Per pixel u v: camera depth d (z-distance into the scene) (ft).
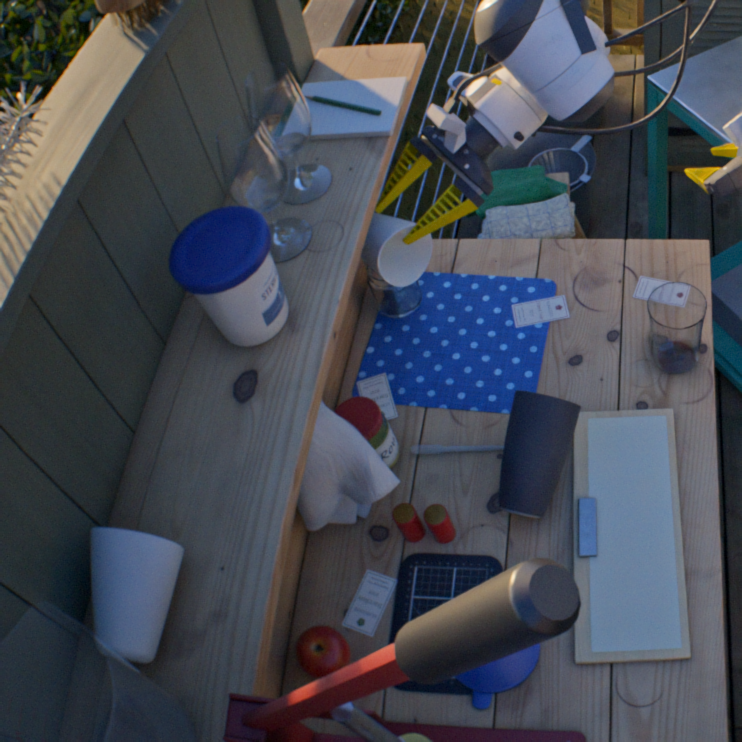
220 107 2.868
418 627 1.083
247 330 2.489
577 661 3.211
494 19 3.000
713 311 7.178
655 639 3.285
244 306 2.407
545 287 4.375
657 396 4.018
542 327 4.220
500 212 6.125
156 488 2.233
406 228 3.520
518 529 3.570
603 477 3.712
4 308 1.492
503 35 3.017
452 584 3.386
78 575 1.958
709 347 4.204
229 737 1.629
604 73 3.227
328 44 4.331
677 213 8.685
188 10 2.237
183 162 2.626
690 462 3.815
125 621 1.807
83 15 4.408
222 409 2.417
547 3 3.059
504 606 0.936
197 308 2.644
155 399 2.417
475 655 1.006
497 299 4.311
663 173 6.326
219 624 2.012
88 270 2.088
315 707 1.418
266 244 2.371
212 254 2.333
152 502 2.204
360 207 2.957
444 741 2.973
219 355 2.536
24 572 1.711
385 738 1.664
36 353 1.837
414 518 3.382
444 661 1.043
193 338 2.569
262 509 2.231
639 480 3.714
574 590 0.972
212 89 2.791
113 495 2.189
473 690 3.115
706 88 5.629
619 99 9.762
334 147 3.148
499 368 4.059
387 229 3.338
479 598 0.982
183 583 2.068
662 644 3.274
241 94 3.032
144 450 2.304
